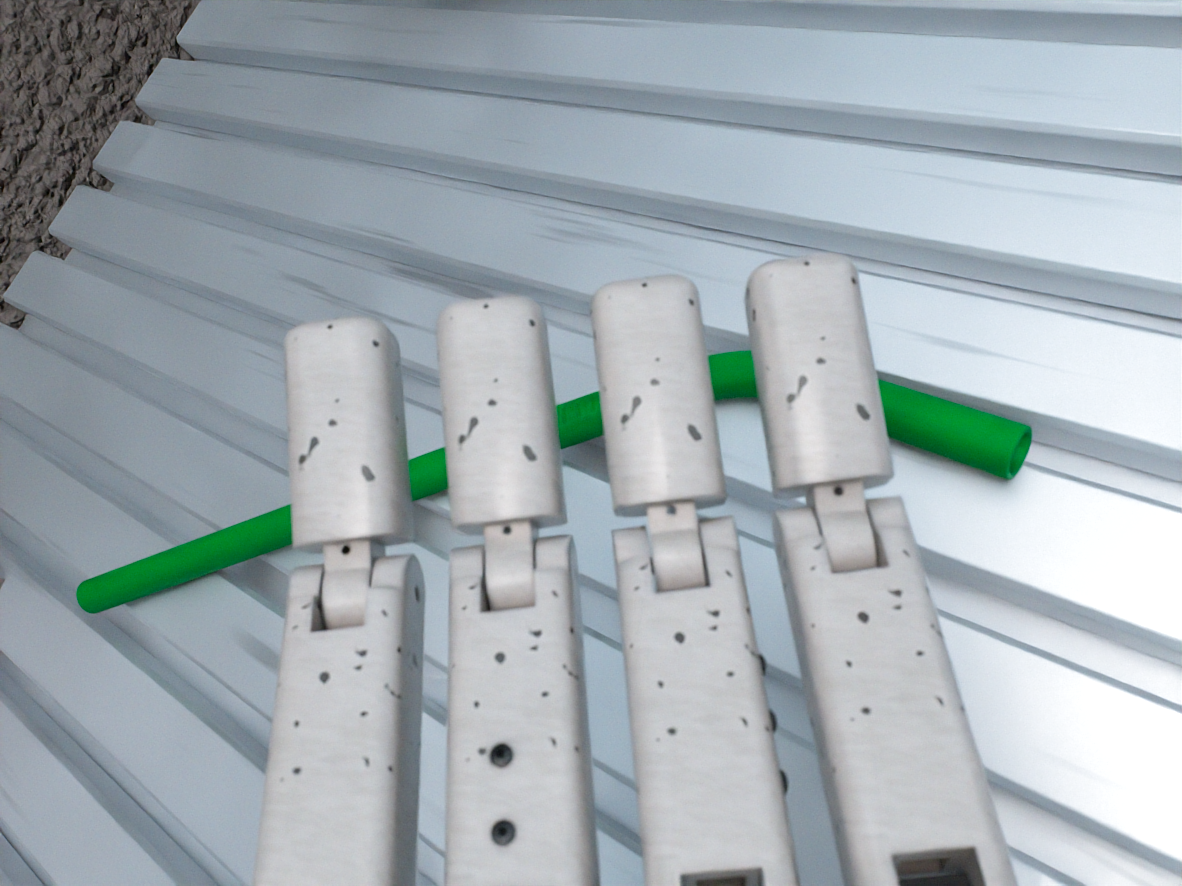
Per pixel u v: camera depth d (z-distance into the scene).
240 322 0.330
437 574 0.234
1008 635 0.182
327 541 0.120
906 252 0.216
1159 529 0.167
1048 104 0.210
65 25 0.793
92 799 0.256
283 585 0.272
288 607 0.118
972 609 0.187
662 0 0.284
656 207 0.257
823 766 0.106
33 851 0.258
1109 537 0.170
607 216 0.273
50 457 0.331
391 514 0.121
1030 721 0.164
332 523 0.120
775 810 0.098
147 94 0.402
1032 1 0.222
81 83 0.817
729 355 0.209
